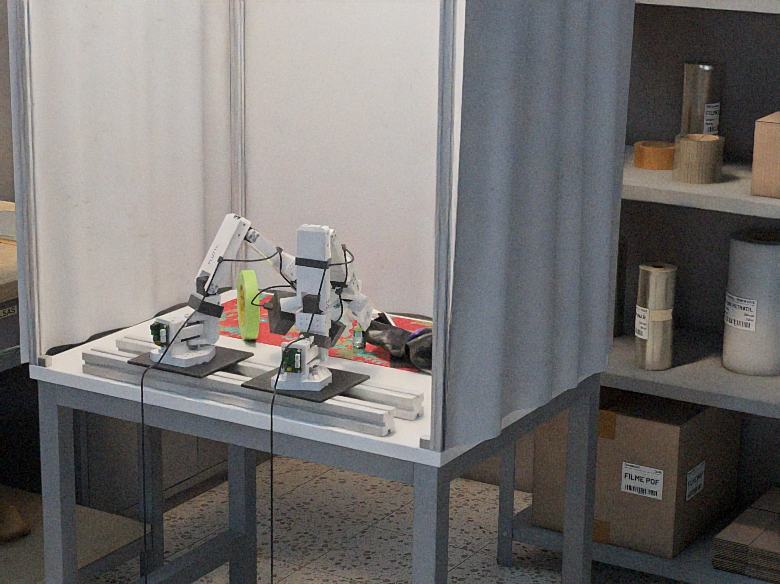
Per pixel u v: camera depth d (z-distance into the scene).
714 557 4.047
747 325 4.016
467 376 2.877
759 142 3.794
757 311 4.000
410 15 3.491
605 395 4.207
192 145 3.630
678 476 4.046
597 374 3.404
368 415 2.937
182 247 3.669
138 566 4.259
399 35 3.509
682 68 4.278
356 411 2.947
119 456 4.375
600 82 3.151
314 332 3.070
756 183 3.817
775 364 4.031
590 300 3.243
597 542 4.184
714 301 4.363
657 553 4.108
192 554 3.775
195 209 3.669
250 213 3.779
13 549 3.868
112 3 3.356
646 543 4.117
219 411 3.078
